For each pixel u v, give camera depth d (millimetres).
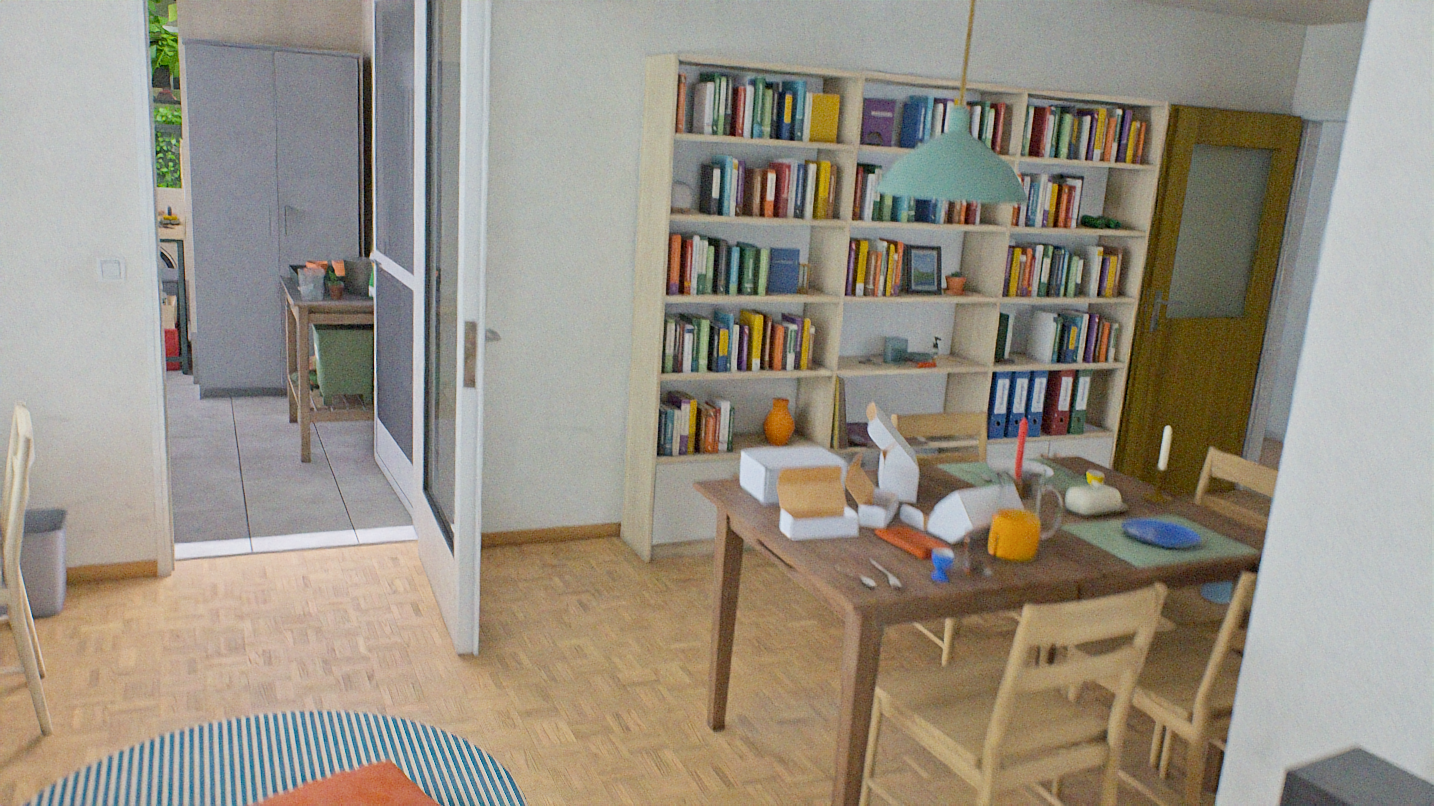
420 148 4371
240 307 6594
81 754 3049
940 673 2825
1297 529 2245
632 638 3954
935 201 4827
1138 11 5368
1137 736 3532
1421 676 2029
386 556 4524
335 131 6571
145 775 2964
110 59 3745
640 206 4548
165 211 8669
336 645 3754
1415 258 2010
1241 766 2388
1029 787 3205
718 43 4571
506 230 4406
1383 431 2075
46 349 3872
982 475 3463
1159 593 2446
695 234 4514
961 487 3375
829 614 4269
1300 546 2240
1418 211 2003
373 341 5665
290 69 6399
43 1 3635
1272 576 2301
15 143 3696
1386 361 2065
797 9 4672
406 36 4620
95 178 3809
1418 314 2009
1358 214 2105
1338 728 2181
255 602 4032
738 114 4371
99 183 3817
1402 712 2063
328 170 6607
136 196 3870
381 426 5530
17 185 3725
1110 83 5404
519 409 4604
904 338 5070
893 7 4847
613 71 4426
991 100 5031
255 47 6292
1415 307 2013
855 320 5121
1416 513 2025
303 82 6442
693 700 3556
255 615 3931
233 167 6402
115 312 3929
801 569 2678
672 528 4650
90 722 3204
